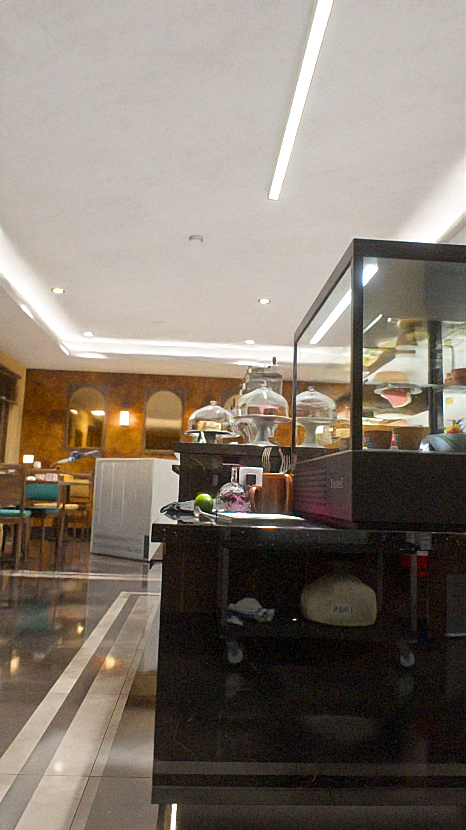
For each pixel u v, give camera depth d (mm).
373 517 1262
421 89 2777
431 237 4385
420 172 3504
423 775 1197
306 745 1194
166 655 1204
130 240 4649
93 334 7602
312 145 3275
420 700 1218
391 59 2591
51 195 3957
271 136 3206
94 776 1466
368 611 1237
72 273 5427
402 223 4178
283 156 3283
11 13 2403
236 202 3968
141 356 7911
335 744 1197
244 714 1196
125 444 8734
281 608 1229
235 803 1172
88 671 2302
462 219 3704
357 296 1328
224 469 2141
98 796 1371
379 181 3626
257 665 1210
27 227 4471
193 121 3098
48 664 2368
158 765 1174
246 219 4214
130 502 6004
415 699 1217
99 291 5909
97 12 2387
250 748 1187
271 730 1194
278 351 8143
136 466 6014
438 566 1257
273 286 5582
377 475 1275
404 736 1206
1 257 5092
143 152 3407
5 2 2346
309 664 1216
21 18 2429
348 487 1297
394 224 4199
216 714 1193
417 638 1235
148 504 5839
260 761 1185
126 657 2513
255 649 1215
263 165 3500
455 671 1229
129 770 1506
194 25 2441
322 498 1554
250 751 1187
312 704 1206
